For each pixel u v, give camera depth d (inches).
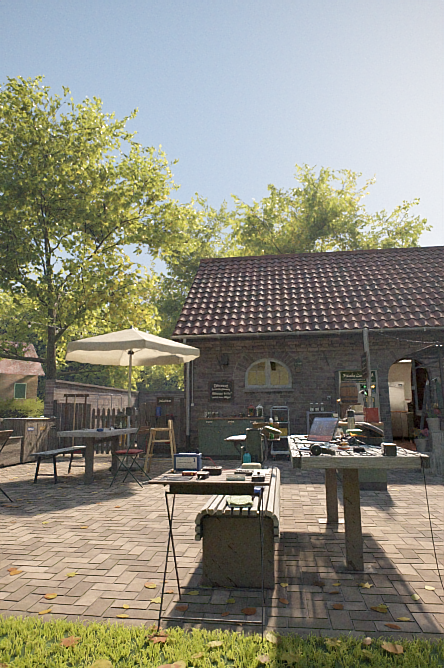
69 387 439.32
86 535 138.91
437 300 393.68
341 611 84.09
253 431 164.52
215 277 495.09
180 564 111.70
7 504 186.81
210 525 99.75
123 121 966.33
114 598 91.21
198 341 383.22
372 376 346.73
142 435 388.36
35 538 135.48
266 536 97.67
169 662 66.45
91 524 152.89
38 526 149.99
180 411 389.86
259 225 1071.96
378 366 372.78
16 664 64.89
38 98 809.75
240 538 98.34
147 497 201.47
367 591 93.23
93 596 92.25
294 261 514.88
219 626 78.79
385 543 127.29
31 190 799.80
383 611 83.33
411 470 280.20
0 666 64.47
